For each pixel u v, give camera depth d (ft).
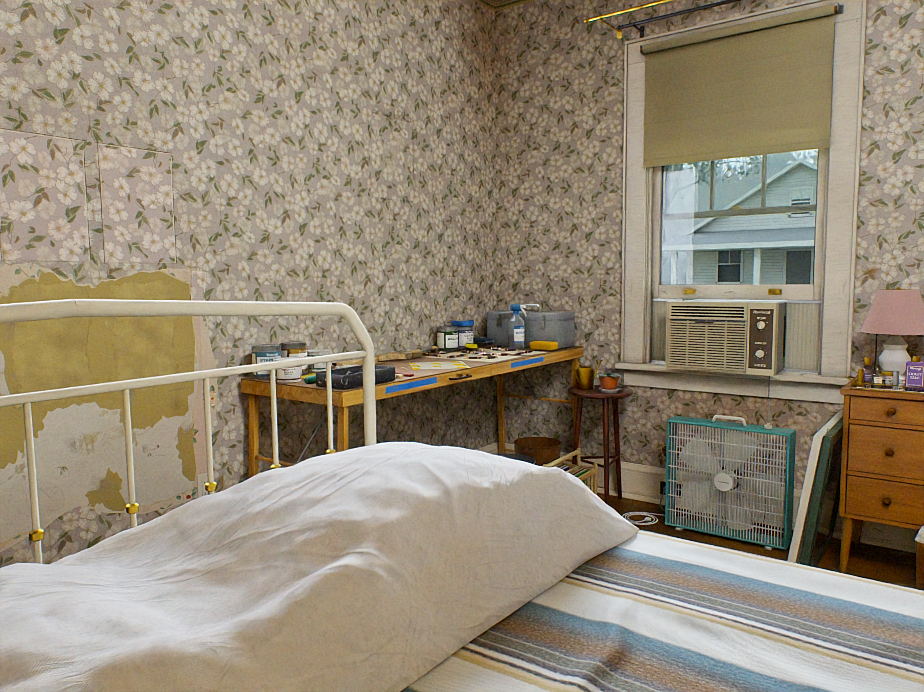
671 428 10.526
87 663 2.319
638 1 11.397
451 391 12.539
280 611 2.796
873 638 3.295
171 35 7.952
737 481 10.129
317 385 8.034
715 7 10.691
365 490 3.715
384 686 2.853
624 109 11.597
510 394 13.266
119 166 7.549
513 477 4.227
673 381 11.533
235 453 8.927
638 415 12.013
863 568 9.144
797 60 9.982
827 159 9.994
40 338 7.002
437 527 3.574
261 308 5.066
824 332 10.117
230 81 8.597
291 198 9.440
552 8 12.327
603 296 12.214
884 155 9.543
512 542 3.853
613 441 12.336
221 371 4.853
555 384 12.942
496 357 10.552
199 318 8.418
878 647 3.214
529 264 13.056
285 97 9.276
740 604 3.648
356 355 5.893
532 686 2.937
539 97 12.631
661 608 3.613
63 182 7.100
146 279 7.860
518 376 13.416
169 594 3.021
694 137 10.927
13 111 6.708
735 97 10.518
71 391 4.053
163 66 7.894
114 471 7.677
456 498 3.806
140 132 7.719
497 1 12.984
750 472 10.197
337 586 2.990
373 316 10.831
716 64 10.651
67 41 7.066
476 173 12.817
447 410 12.473
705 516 10.318
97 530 7.558
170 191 8.034
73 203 7.188
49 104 6.961
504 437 13.518
